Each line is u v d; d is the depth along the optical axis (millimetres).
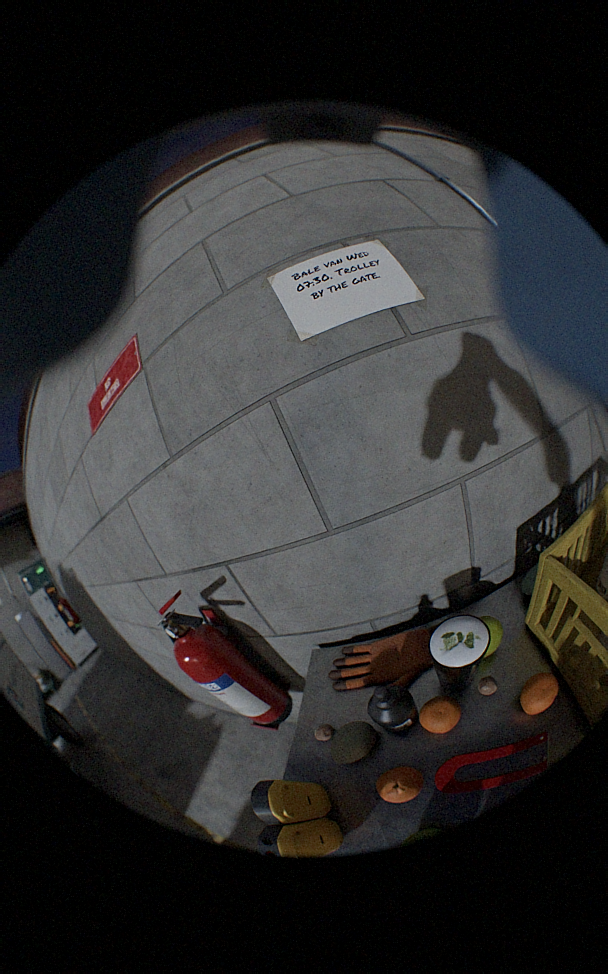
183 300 269
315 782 79
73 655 903
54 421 431
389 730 134
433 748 85
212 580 396
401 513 301
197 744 447
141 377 318
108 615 696
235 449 319
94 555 526
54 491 537
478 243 148
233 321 271
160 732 463
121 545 448
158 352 301
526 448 239
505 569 291
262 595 381
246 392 296
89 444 391
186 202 176
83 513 476
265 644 427
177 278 257
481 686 131
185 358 297
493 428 247
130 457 364
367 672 265
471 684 153
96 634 1154
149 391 321
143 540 415
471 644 140
